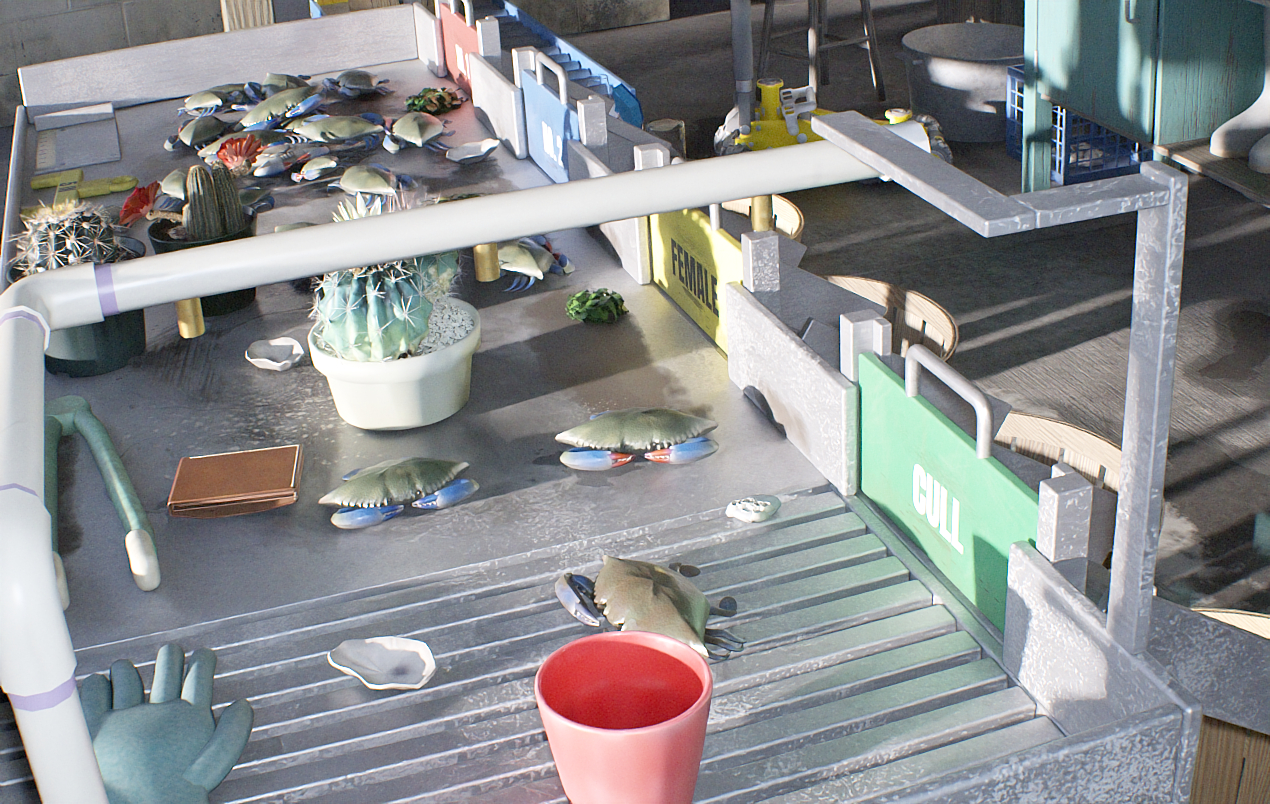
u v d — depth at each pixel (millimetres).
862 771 1027
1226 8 3794
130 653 1199
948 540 1206
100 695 1112
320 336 1474
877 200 4574
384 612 1237
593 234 1939
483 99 2388
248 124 2443
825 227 4400
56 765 611
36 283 833
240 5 2810
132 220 1810
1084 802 896
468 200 906
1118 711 972
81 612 1255
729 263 1557
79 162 2396
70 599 1273
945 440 1181
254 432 1530
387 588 1273
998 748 1035
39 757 609
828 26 6528
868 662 1134
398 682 1135
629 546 1300
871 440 1312
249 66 2741
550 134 2118
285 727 1114
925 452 1218
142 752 1038
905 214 4457
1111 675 974
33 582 586
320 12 4780
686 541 1302
